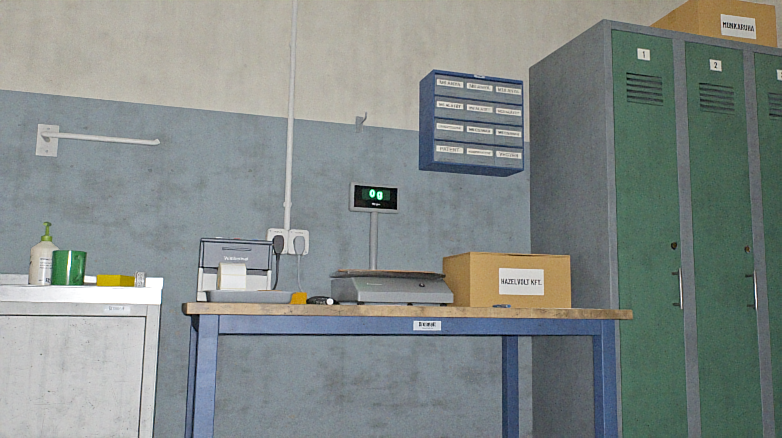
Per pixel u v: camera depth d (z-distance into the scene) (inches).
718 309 89.44
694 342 87.66
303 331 66.37
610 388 75.91
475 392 98.76
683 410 85.91
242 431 88.30
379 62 100.38
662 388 85.36
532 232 103.89
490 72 105.88
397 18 102.13
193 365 84.21
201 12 93.23
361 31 100.10
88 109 87.29
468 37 105.43
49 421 63.24
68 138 82.91
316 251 94.11
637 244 86.80
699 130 92.04
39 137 84.99
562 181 96.64
